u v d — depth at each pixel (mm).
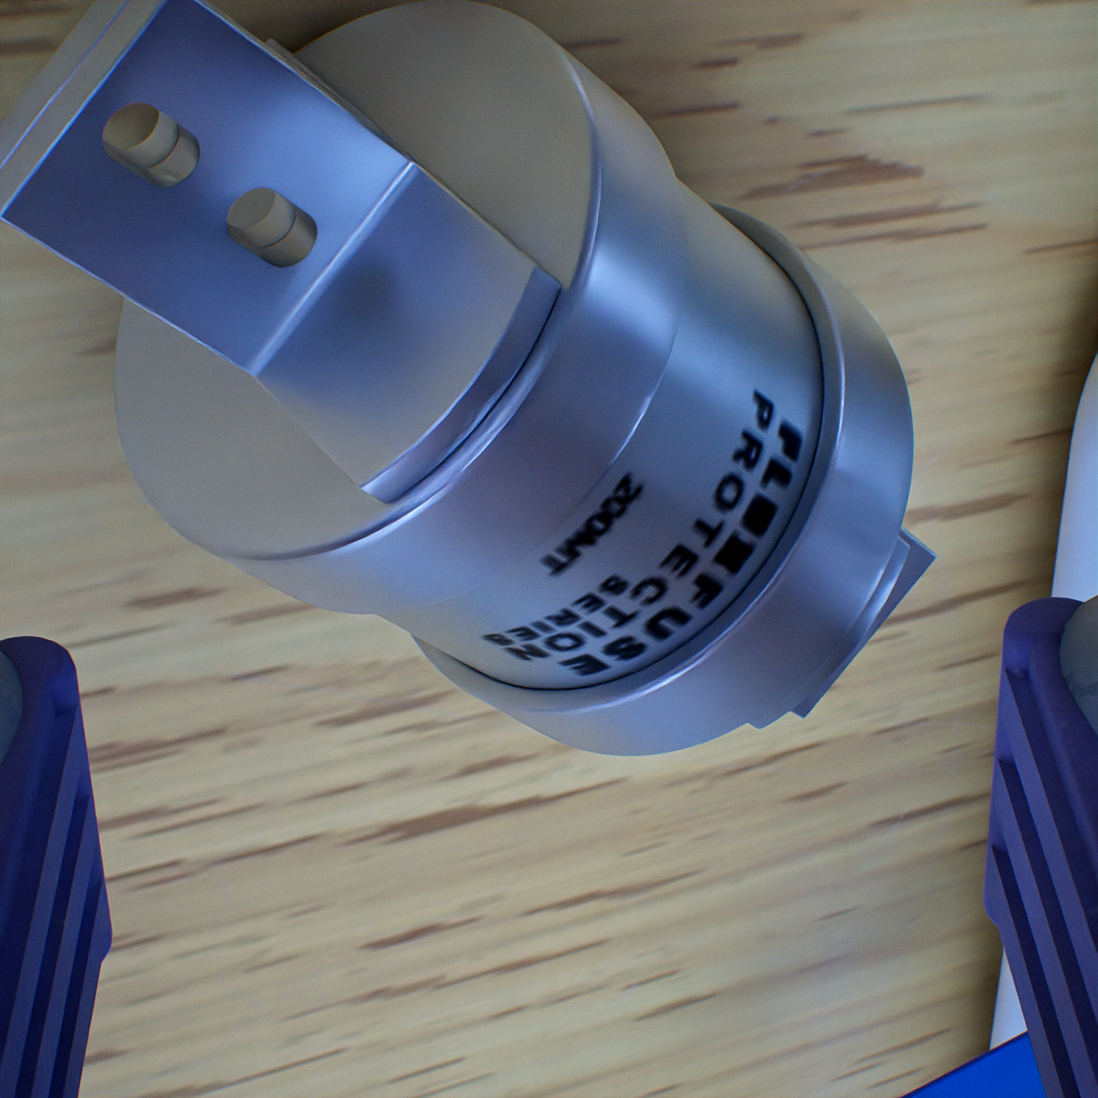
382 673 174
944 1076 195
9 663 114
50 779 111
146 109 143
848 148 171
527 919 194
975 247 183
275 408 135
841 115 170
